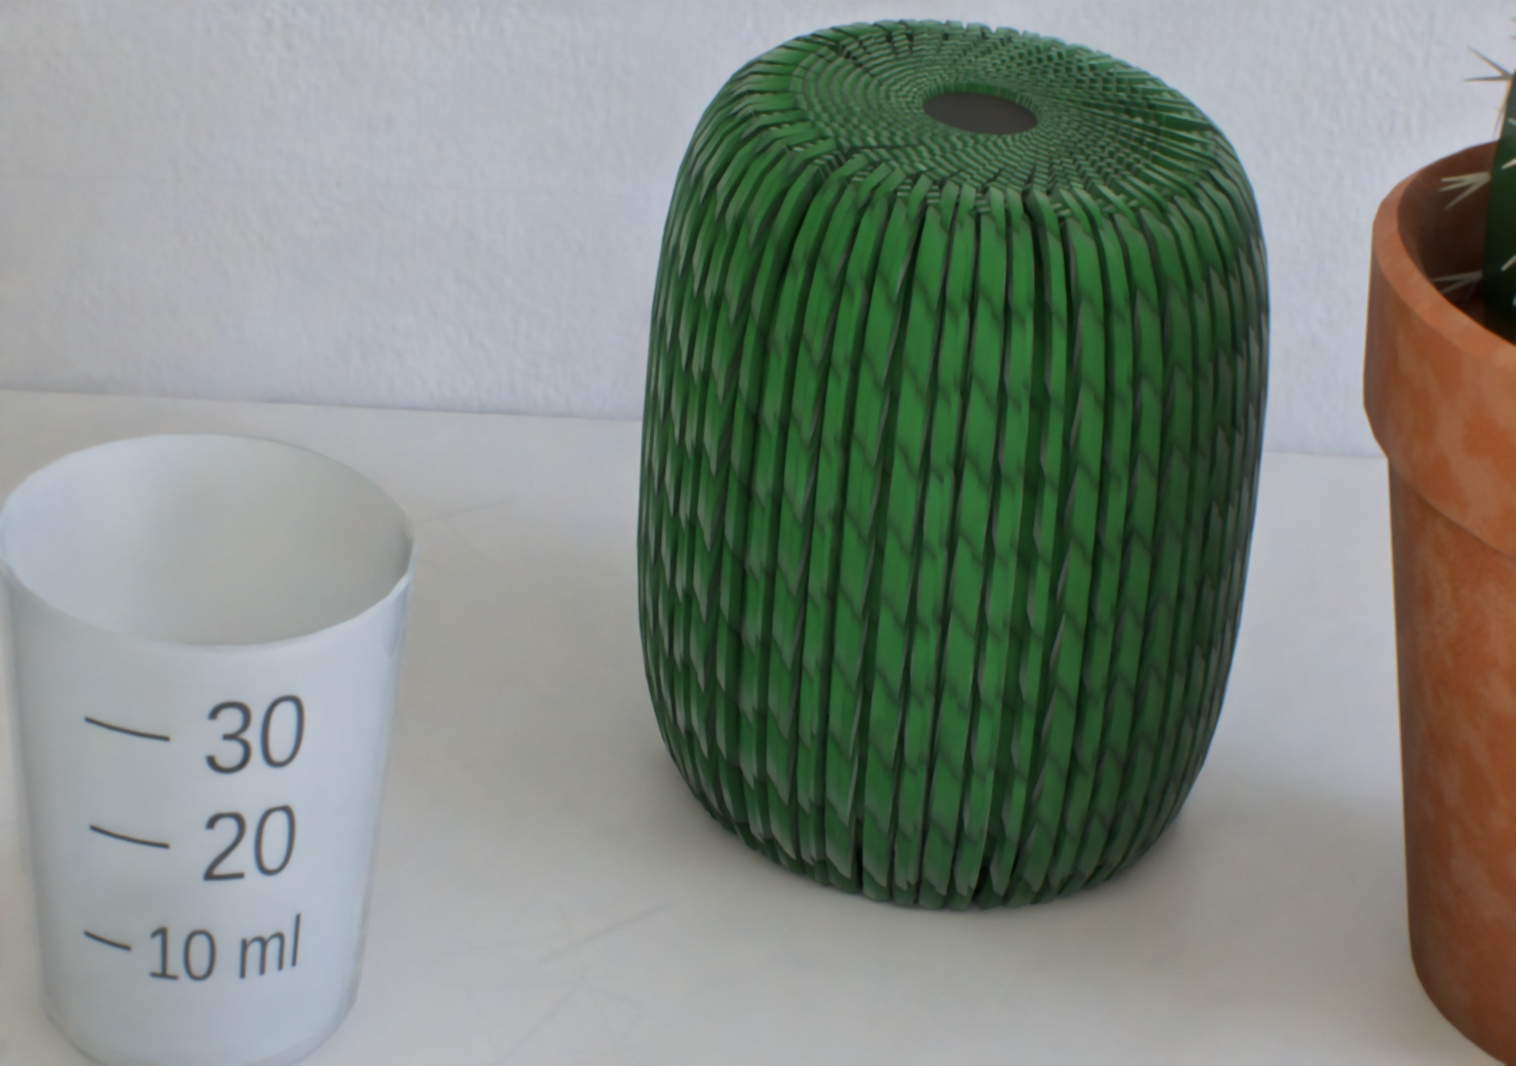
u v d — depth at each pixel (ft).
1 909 1.486
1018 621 1.487
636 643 1.705
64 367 1.856
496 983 1.477
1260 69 1.866
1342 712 1.715
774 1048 1.459
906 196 1.466
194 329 1.856
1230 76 1.866
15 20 1.797
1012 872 1.571
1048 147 1.515
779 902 1.543
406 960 1.484
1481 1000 1.494
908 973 1.510
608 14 1.824
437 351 1.872
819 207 1.470
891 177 1.476
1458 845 1.478
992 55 1.592
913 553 1.475
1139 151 1.522
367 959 1.482
